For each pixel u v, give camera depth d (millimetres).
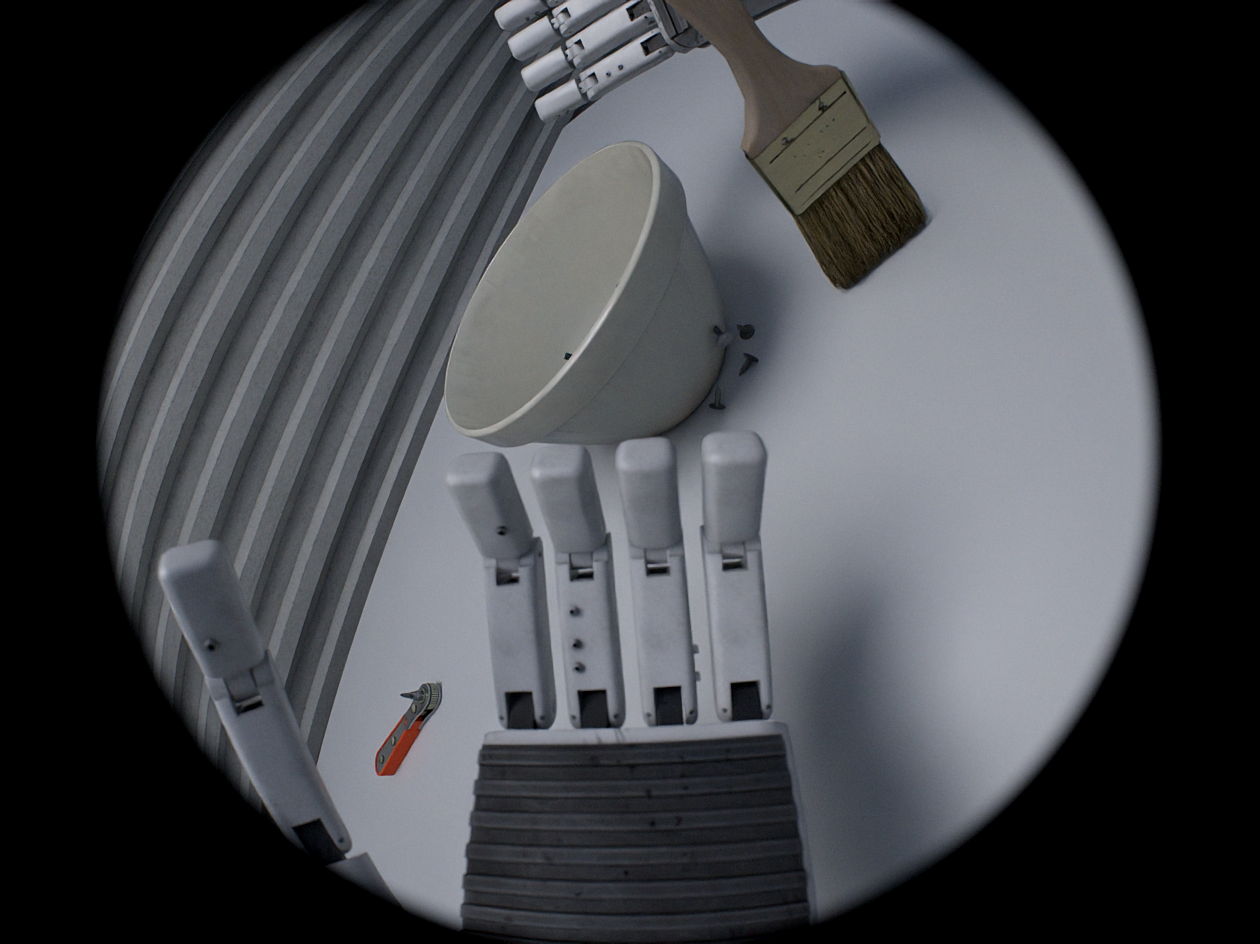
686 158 411
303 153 544
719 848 85
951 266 201
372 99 599
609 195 282
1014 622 141
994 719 134
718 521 110
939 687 150
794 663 191
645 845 88
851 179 190
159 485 474
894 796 145
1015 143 191
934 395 189
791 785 92
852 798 155
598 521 114
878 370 211
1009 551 150
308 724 597
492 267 323
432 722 375
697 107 435
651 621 118
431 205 678
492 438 227
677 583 118
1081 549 134
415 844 332
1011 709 132
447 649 398
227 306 510
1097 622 122
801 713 181
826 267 225
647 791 94
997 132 200
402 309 663
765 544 222
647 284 185
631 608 267
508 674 120
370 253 626
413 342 668
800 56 344
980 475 166
